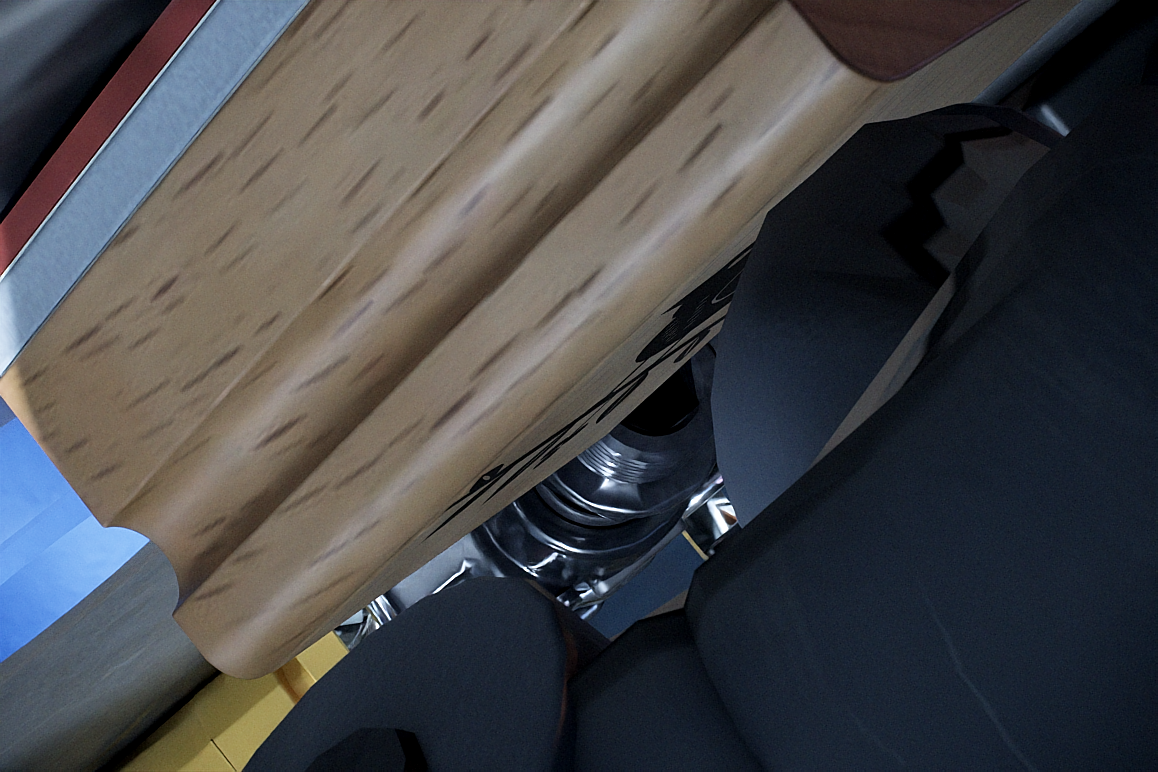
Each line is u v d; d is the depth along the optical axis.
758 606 0.064
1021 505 0.061
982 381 0.062
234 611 0.147
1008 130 0.099
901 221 0.096
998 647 0.061
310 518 0.142
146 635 0.350
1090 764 0.061
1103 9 0.588
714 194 0.123
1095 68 0.592
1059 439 0.061
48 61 0.134
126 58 0.142
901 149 0.100
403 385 0.135
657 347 0.147
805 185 0.102
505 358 0.132
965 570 0.061
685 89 0.122
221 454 0.146
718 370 0.101
